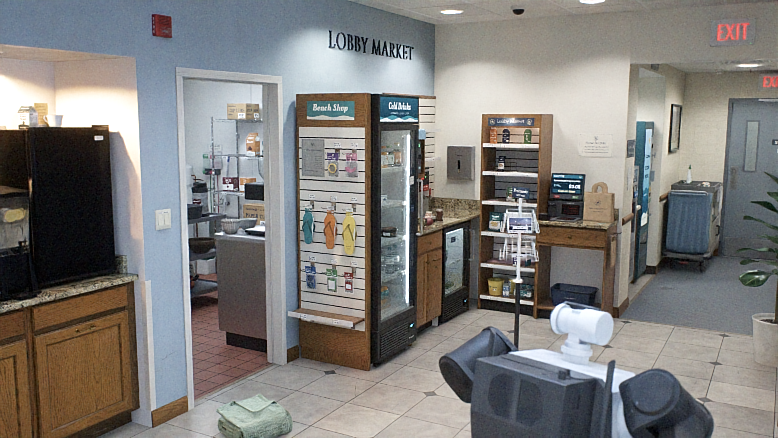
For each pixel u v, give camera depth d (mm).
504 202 6534
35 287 3588
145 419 4175
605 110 6344
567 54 6450
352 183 4954
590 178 6480
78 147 3789
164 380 4218
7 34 3228
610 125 6338
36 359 3556
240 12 4570
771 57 5665
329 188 5054
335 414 4350
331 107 4954
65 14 3477
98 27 3647
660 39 6052
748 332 6078
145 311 4062
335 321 4963
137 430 4116
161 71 4032
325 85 5464
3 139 3672
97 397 3893
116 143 4019
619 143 6318
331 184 5042
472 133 6993
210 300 7076
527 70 6649
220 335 5932
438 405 4495
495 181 6923
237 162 8461
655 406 1222
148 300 4064
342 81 5667
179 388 4331
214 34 4380
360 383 4864
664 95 8087
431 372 5082
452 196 7180
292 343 5324
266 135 5040
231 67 4533
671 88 8469
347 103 4886
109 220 3992
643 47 6126
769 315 5444
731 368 5190
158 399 4187
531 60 6619
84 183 3837
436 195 7267
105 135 3929
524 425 1289
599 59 6317
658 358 5402
